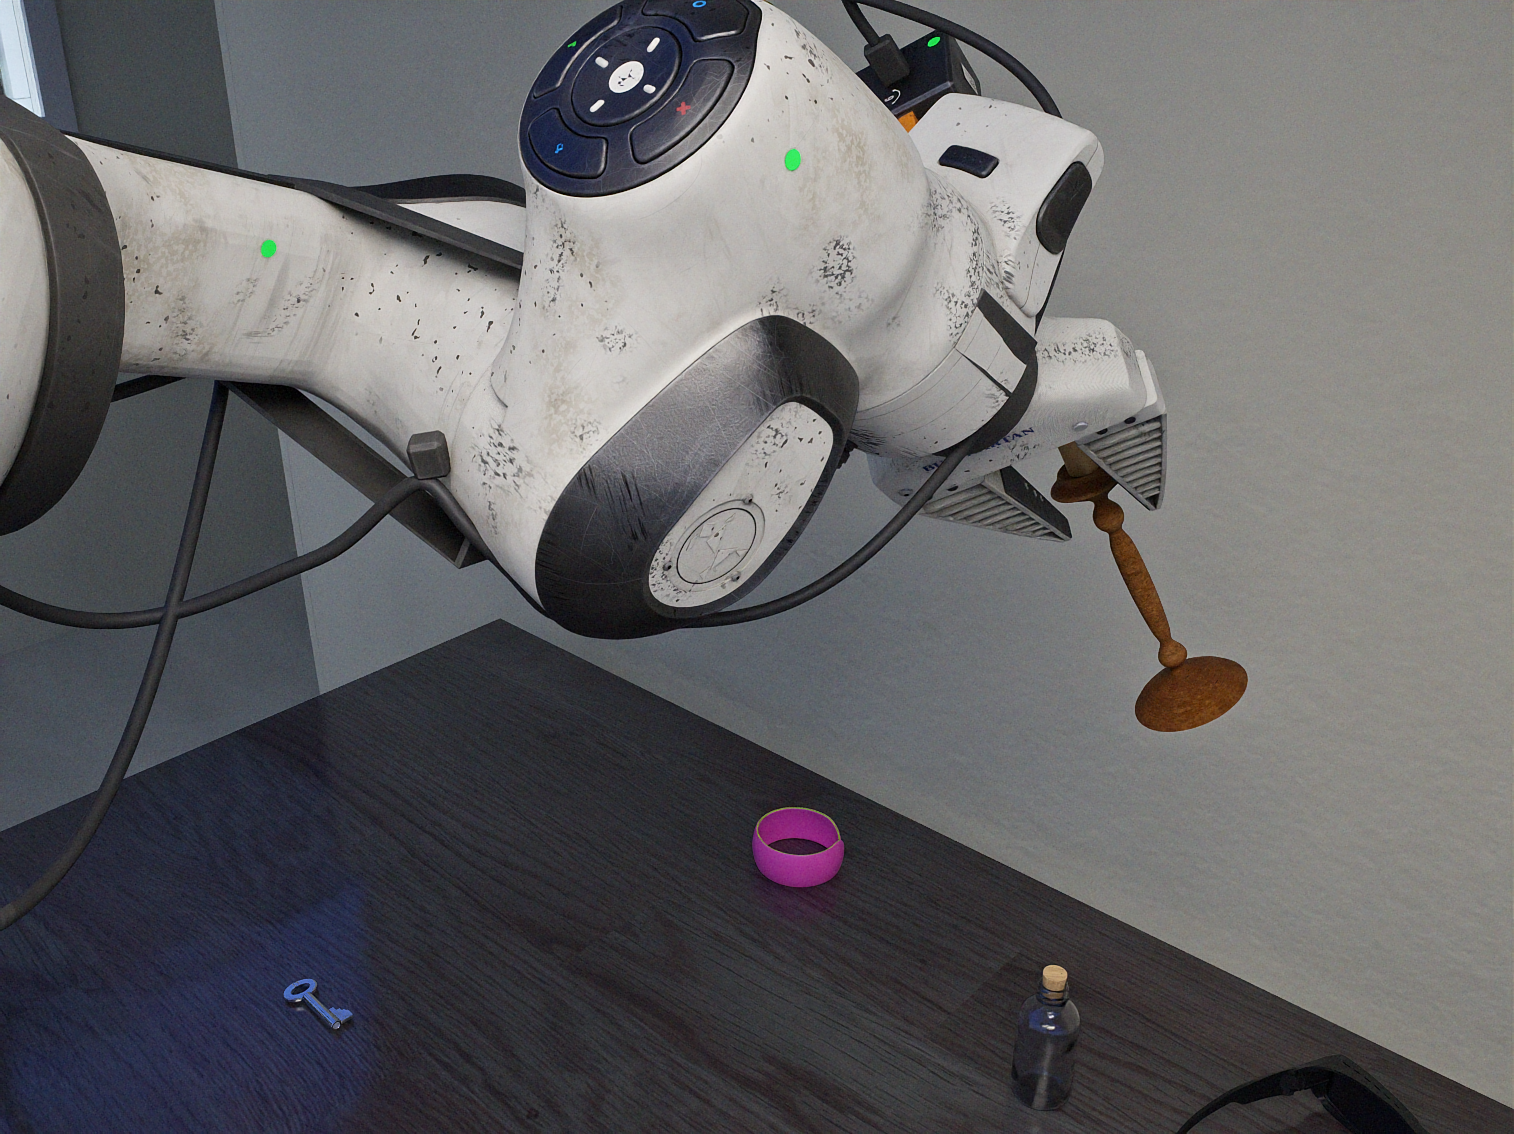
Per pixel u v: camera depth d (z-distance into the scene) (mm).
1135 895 1139
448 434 399
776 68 337
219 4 1658
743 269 355
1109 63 923
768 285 363
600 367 359
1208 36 871
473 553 415
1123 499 1026
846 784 1339
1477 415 834
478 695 1363
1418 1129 801
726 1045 931
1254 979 1084
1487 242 799
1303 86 841
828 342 387
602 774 1234
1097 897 1168
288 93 1615
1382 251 842
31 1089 892
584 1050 928
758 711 1393
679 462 364
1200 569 1001
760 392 365
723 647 1398
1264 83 857
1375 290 852
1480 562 861
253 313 395
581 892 1082
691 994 977
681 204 335
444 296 410
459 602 1719
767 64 336
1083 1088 892
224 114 3409
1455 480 856
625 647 1512
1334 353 883
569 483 365
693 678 1448
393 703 1350
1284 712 991
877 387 426
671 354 361
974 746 1209
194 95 3337
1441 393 845
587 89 350
